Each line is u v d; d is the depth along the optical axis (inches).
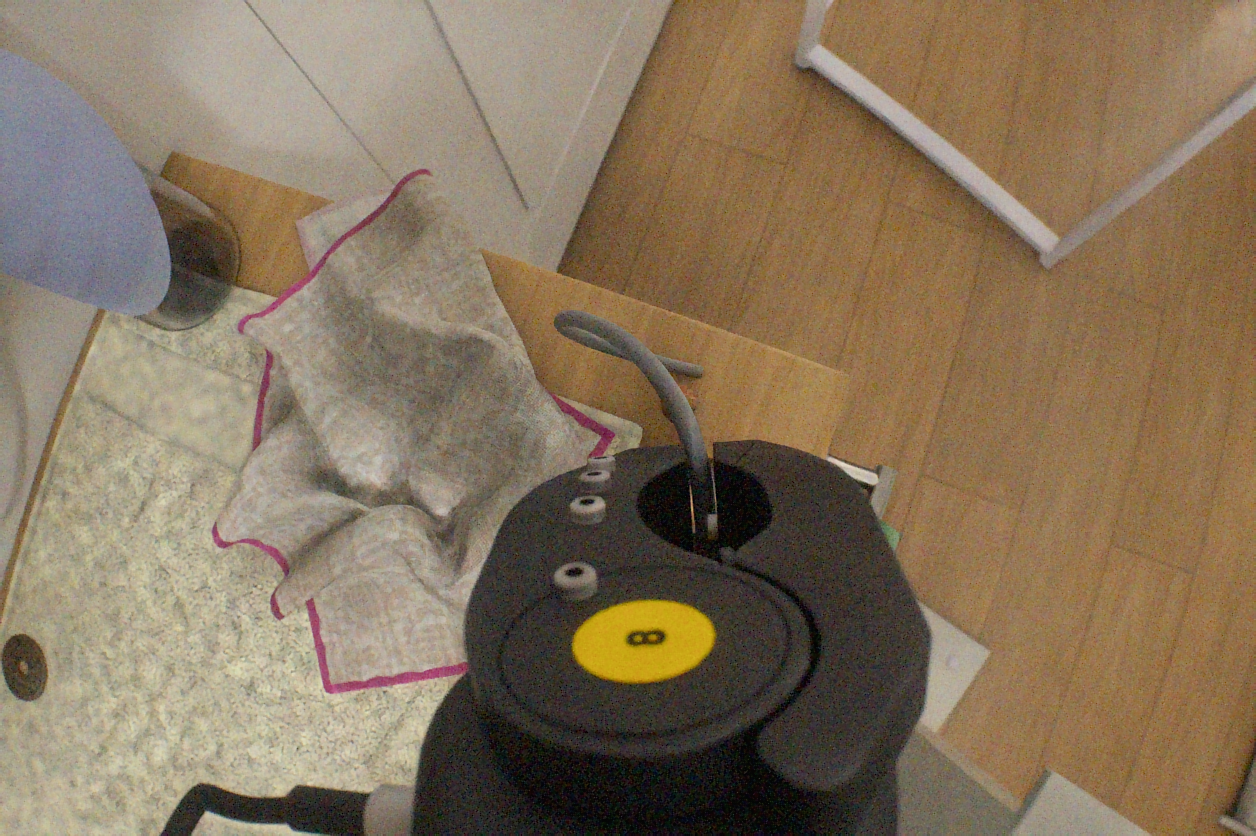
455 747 3.69
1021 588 45.75
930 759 23.09
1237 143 50.08
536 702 3.34
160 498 13.72
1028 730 43.88
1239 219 48.93
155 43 13.80
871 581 4.00
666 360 13.11
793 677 3.32
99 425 14.14
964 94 52.53
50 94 8.71
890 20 54.16
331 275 14.19
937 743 24.70
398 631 12.83
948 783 20.89
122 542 13.62
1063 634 44.87
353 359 13.48
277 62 17.91
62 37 11.49
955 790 20.21
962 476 47.50
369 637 12.86
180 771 12.66
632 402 13.50
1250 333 47.27
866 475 13.89
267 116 18.41
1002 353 48.76
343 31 20.26
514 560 4.71
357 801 4.04
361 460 13.13
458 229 14.16
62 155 8.93
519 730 3.19
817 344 49.93
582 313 9.57
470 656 3.75
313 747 12.59
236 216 14.91
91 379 14.36
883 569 4.10
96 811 12.59
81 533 13.73
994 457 47.53
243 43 16.41
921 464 47.89
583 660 3.61
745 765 3.11
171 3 13.74
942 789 20.95
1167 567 44.91
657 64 54.82
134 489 13.81
